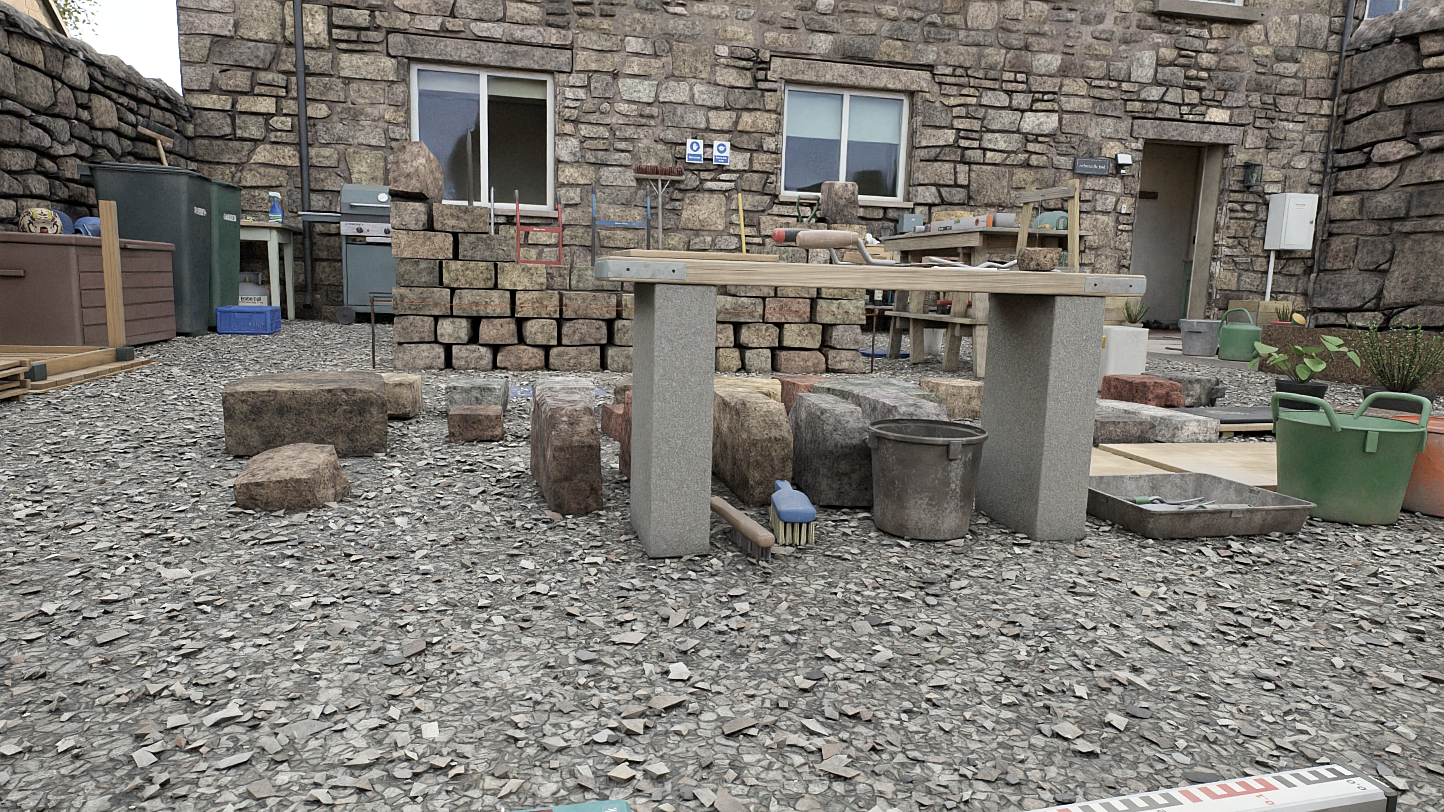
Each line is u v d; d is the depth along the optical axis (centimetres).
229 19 689.7
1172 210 1104.7
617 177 776.1
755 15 785.6
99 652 101.0
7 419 241.7
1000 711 93.2
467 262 391.1
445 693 93.1
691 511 139.3
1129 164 880.1
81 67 517.7
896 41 819.1
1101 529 163.5
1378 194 453.2
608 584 126.9
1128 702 96.0
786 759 82.2
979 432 160.4
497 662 100.8
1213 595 129.3
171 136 628.8
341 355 445.8
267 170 711.9
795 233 151.8
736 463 178.2
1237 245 938.2
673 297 133.6
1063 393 152.0
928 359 532.6
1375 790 75.8
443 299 389.6
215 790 75.0
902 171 850.6
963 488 152.2
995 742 86.7
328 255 731.4
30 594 117.2
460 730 85.3
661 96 774.9
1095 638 113.0
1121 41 871.6
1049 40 854.5
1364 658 110.2
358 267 682.7
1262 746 87.7
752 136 798.9
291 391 201.7
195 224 519.5
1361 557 151.8
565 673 98.5
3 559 130.8
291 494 160.2
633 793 76.0
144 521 150.8
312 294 721.0
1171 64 891.1
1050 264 159.4
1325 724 92.5
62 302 383.6
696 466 138.4
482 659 100.8
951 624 116.8
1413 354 285.2
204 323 543.6
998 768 81.1
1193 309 964.5
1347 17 918.4
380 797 74.2
